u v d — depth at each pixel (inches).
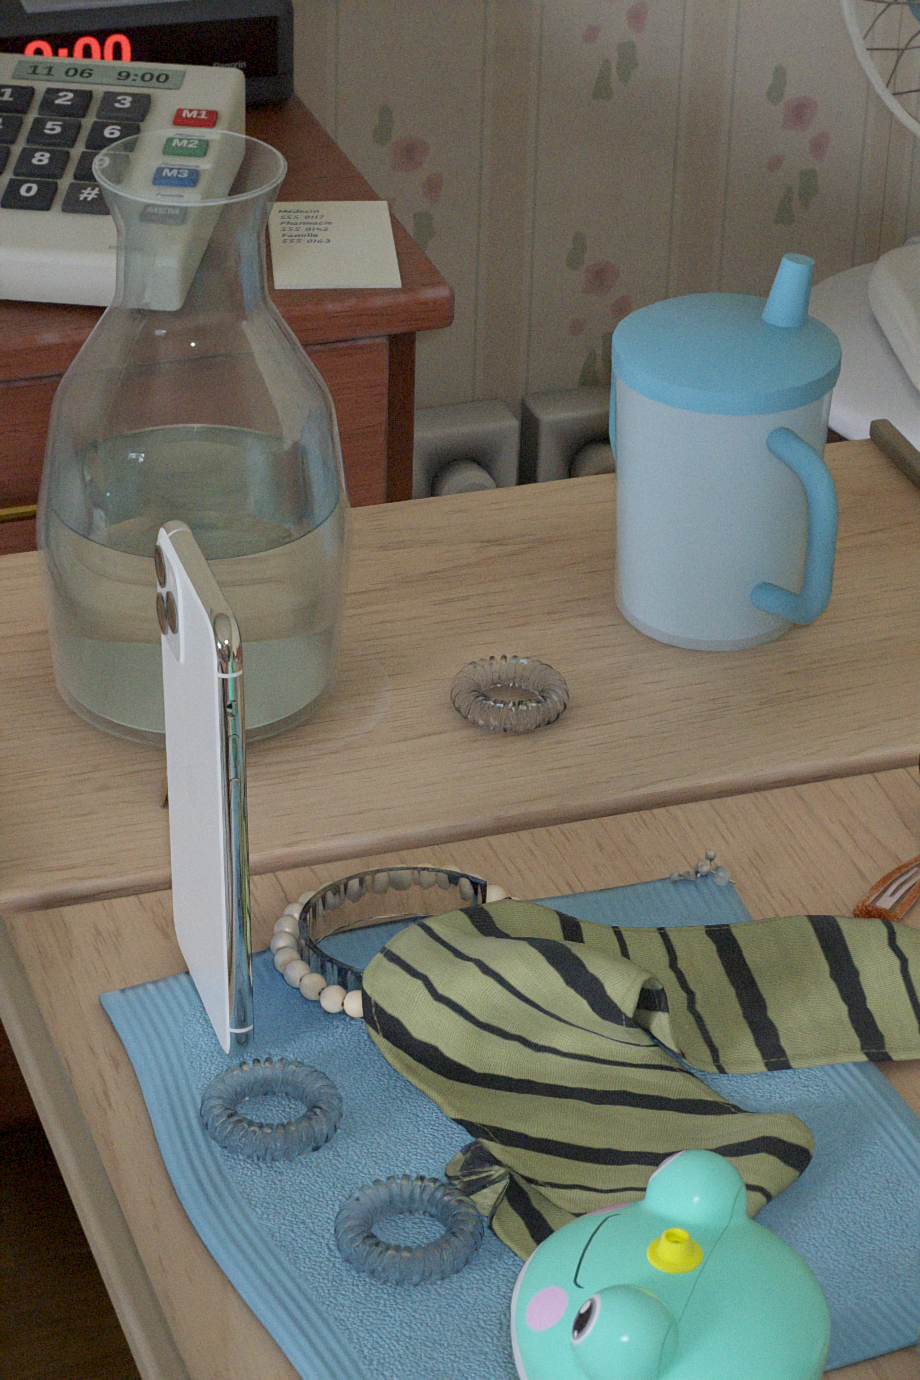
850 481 52.71
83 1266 82.96
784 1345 31.09
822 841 44.34
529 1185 38.06
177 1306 36.53
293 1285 36.67
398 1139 38.87
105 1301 81.93
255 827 44.26
